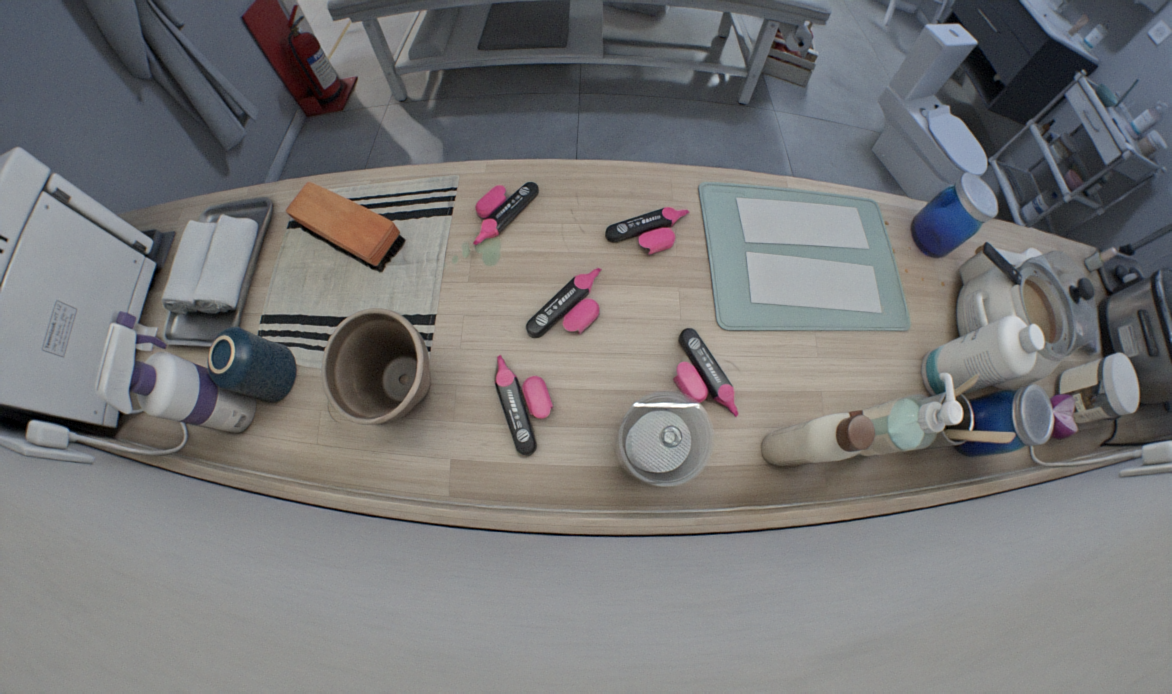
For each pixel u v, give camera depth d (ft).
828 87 5.978
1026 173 4.971
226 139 3.794
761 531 1.283
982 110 5.948
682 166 1.895
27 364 0.966
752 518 1.275
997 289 1.393
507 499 1.487
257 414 1.564
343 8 3.897
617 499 1.487
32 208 0.937
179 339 1.643
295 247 1.791
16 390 0.908
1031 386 1.132
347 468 1.509
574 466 1.521
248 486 1.289
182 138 3.452
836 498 1.466
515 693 0.292
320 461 1.514
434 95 5.817
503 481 1.505
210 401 1.291
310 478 1.493
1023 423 1.097
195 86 3.093
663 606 0.558
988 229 1.848
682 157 5.402
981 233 1.837
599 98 5.730
